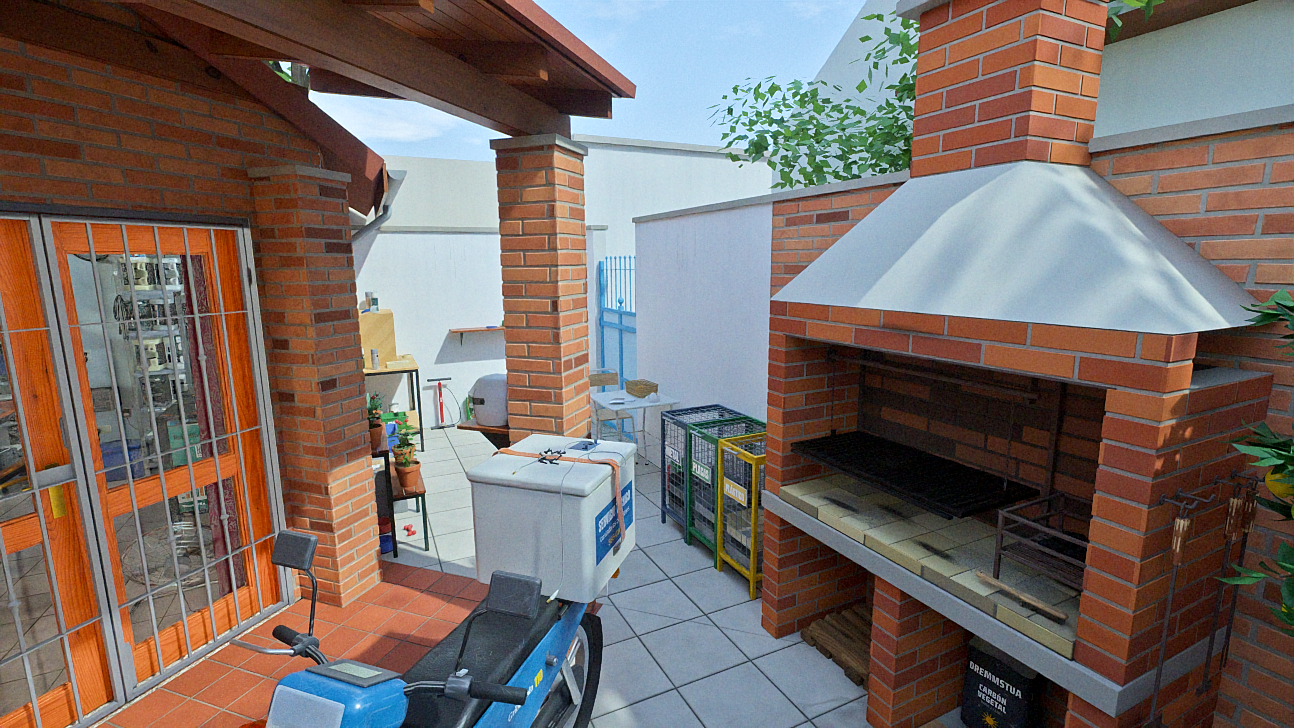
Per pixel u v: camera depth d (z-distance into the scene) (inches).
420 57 72.52
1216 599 62.24
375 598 127.94
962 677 94.20
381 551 147.33
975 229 74.91
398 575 137.28
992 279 70.26
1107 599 59.97
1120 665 59.29
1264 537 66.28
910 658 87.42
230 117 108.78
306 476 121.39
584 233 110.60
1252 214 64.96
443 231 251.40
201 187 104.52
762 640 112.45
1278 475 51.21
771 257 141.33
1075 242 63.66
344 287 120.97
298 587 127.37
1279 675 66.14
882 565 85.62
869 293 85.96
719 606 123.70
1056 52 72.15
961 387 93.30
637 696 98.28
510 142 99.91
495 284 264.33
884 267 85.43
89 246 90.00
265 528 122.66
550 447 84.37
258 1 52.69
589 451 82.40
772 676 102.70
